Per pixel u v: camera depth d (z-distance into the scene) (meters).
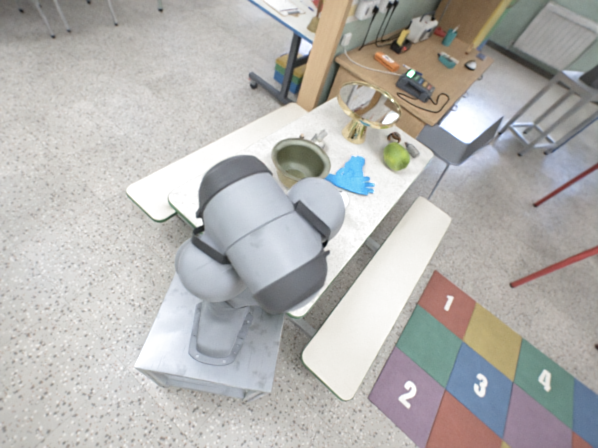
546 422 1.580
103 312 1.334
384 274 1.377
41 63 2.092
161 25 2.763
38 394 1.136
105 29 2.502
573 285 2.233
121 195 1.682
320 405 1.350
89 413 1.139
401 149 1.319
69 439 1.090
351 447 1.292
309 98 1.921
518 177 2.899
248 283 0.359
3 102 1.830
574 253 2.451
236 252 0.351
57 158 1.709
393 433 1.365
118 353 1.263
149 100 2.171
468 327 1.779
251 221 0.343
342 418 1.344
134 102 2.119
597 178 3.282
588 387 1.775
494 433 1.477
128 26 2.614
